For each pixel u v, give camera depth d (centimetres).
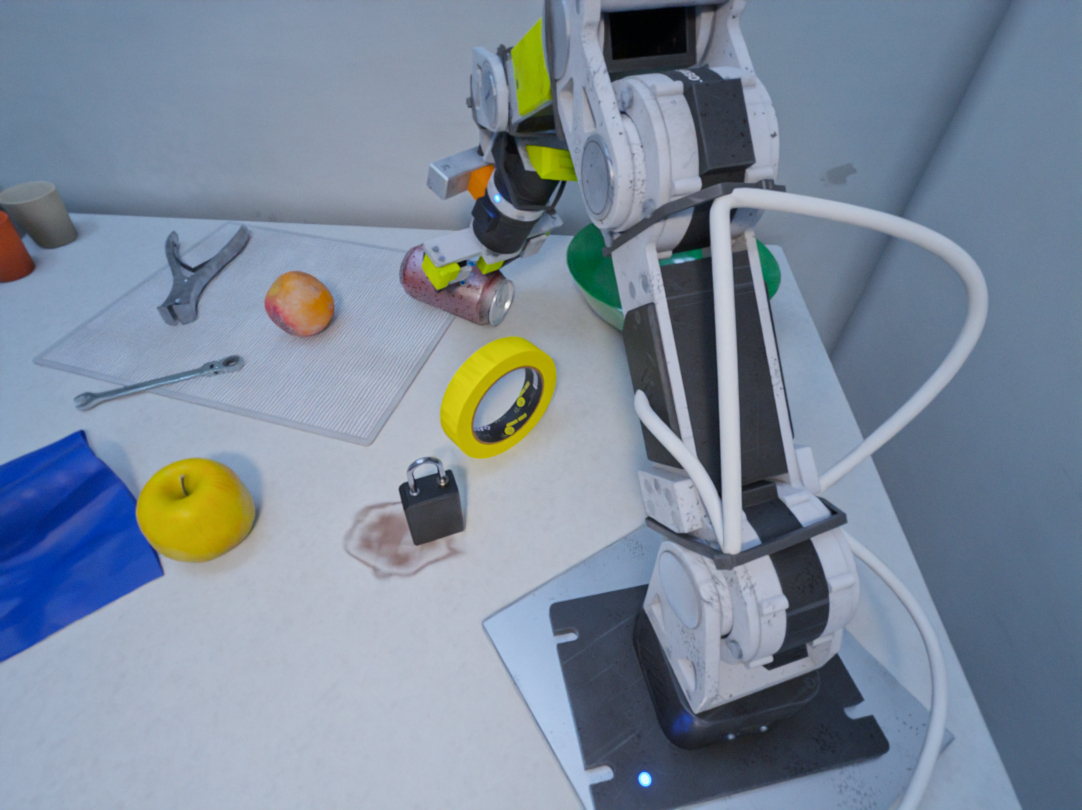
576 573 41.1
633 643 36.5
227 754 34.2
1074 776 44.8
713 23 25.8
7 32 68.6
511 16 62.3
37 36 68.6
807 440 51.8
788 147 69.3
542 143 44.5
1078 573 45.6
